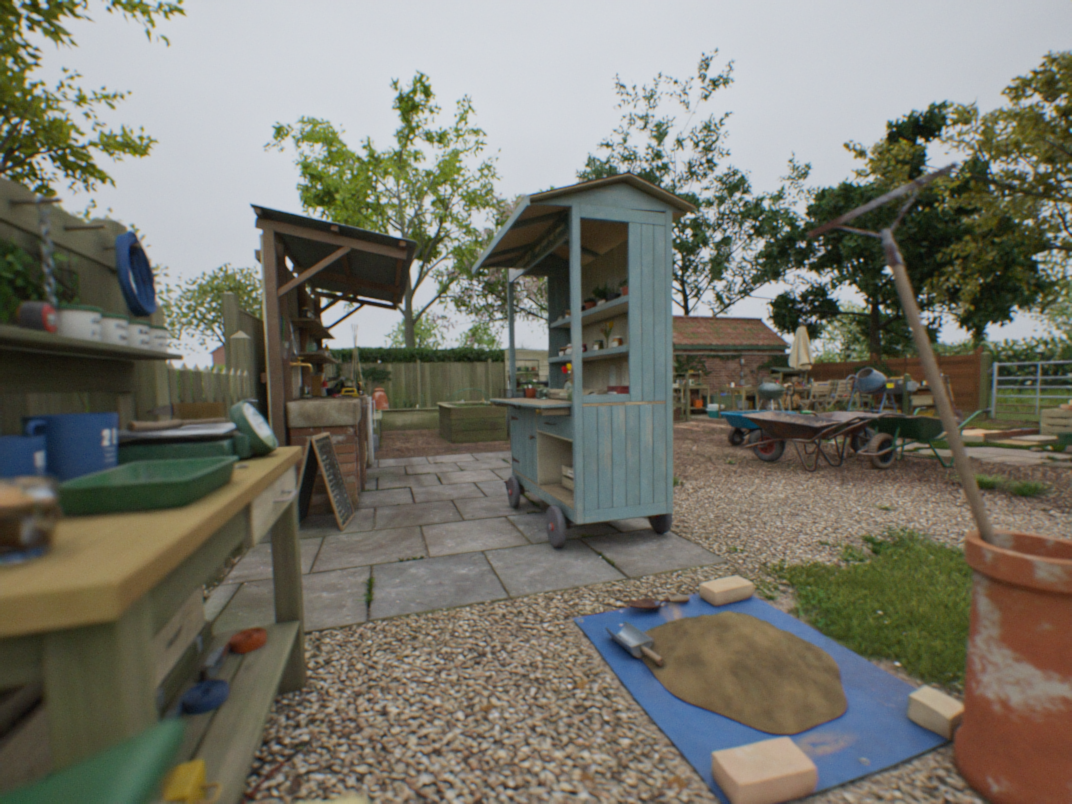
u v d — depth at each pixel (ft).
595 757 4.014
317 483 11.825
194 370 6.978
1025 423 30.652
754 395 46.703
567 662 5.394
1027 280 38.137
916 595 6.714
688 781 3.786
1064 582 3.215
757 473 16.109
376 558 8.756
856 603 6.629
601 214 8.399
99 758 1.190
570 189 8.038
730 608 6.575
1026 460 17.444
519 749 4.119
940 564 7.895
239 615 6.660
